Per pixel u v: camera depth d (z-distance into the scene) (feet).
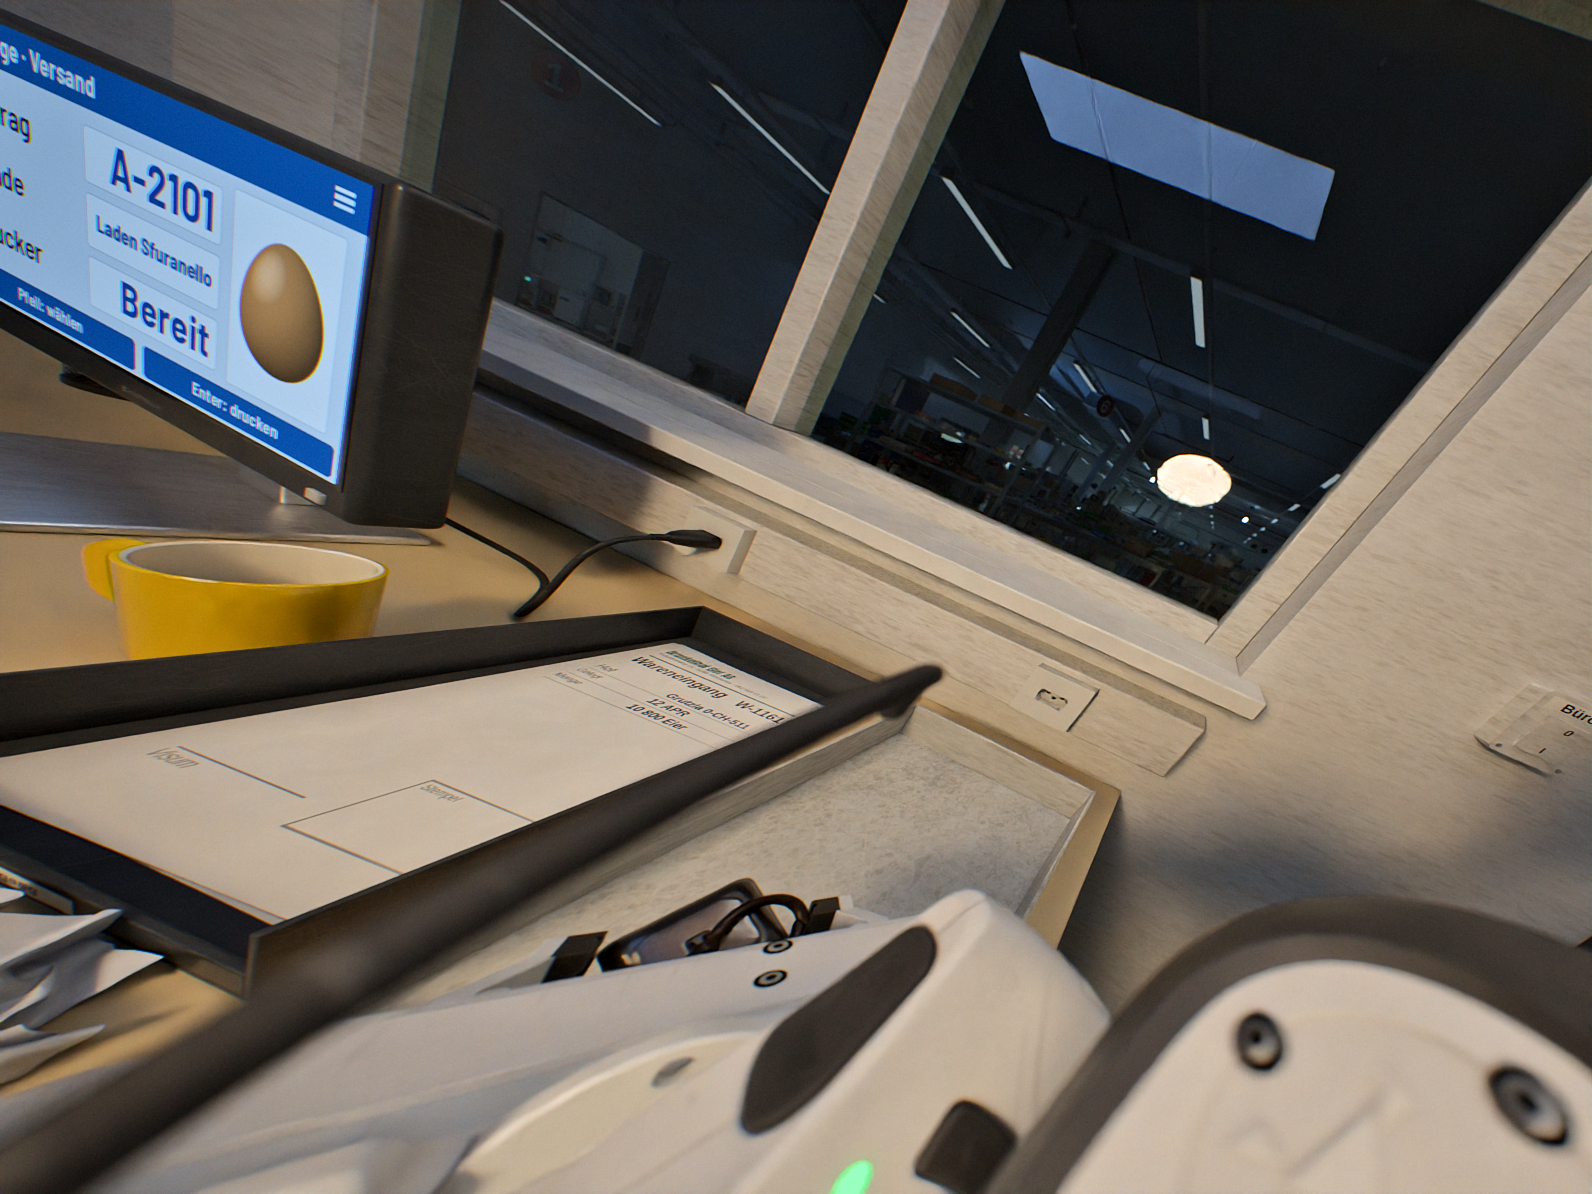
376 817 0.818
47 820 0.661
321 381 1.051
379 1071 0.300
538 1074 0.316
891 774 1.446
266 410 1.110
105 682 0.759
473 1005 0.359
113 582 0.841
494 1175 0.257
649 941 0.505
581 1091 0.280
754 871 1.001
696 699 1.399
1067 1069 0.290
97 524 1.110
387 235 0.940
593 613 1.597
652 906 0.865
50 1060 0.511
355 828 0.792
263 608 0.921
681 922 0.528
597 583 1.772
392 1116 0.279
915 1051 0.234
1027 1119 0.262
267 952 0.574
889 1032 0.231
